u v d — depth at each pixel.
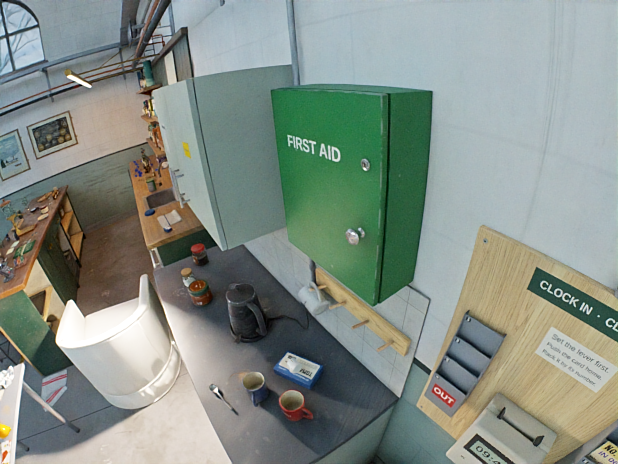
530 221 0.398
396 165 0.484
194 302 1.391
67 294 2.432
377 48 0.528
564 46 0.252
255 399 0.932
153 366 1.725
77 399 1.696
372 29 0.515
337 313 1.087
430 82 0.466
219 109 0.722
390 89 0.473
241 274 1.603
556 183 0.340
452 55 0.406
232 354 1.141
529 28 0.280
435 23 0.401
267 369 1.072
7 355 1.734
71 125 3.424
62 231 3.022
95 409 1.648
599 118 0.251
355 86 0.554
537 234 0.392
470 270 0.517
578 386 0.345
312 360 1.097
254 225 0.934
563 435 0.375
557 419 0.388
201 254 1.693
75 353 1.341
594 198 0.292
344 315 1.045
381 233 0.536
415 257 0.650
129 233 4.045
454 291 0.592
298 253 1.191
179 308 1.390
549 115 0.314
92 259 3.486
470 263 0.512
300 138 0.635
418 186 0.546
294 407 0.916
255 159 0.844
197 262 1.663
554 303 0.373
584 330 0.329
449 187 0.522
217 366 1.089
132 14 2.011
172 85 0.794
